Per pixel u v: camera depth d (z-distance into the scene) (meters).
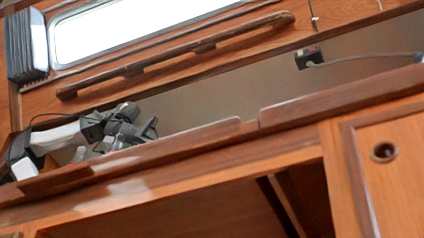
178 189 0.923
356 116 0.874
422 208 0.689
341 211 0.752
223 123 0.971
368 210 0.712
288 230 1.032
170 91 1.661
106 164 1.028
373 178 0.755
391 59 1.552
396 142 0.784
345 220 0.739
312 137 0.881
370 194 0.737
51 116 1.771
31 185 1.044
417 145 0.765
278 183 0.886
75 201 1.018
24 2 1.945
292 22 1.536
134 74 1.676
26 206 1.071
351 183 0.757
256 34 1.571
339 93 0.901
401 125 0.804
